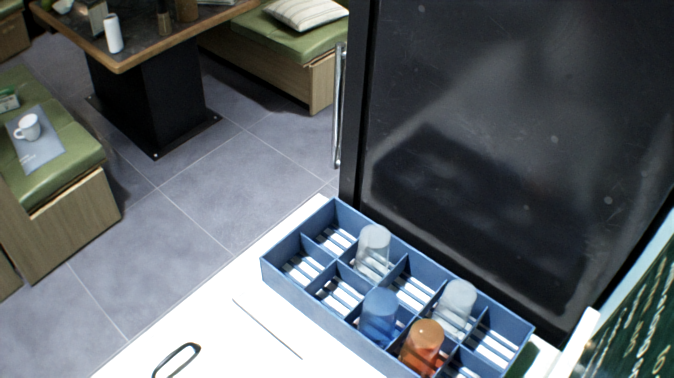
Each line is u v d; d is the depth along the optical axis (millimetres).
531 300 960
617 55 584
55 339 1770
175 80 2407
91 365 1717
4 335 1737
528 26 655
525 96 726
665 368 243
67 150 1920
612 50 585
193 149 2593
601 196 723
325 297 1016
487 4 679
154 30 2010
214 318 948
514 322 915
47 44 3404
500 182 855
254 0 2219
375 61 893
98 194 2037
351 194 1173
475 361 877
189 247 2157
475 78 770
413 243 1119
